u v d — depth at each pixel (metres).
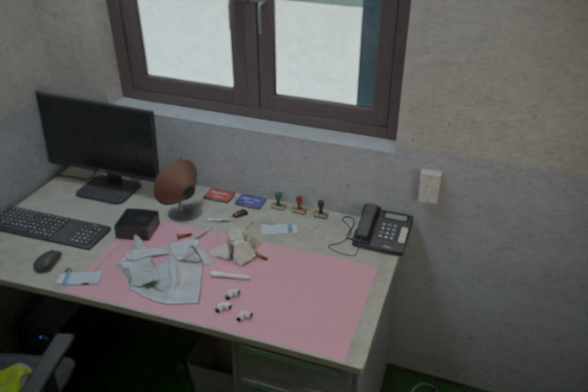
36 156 2.627
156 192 2.373
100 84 2.564
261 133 2.424
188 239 2.300
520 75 1.997
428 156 2.238
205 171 2.613
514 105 2.049
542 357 2.518
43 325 2.515
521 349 2.533
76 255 2.252
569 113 2.008
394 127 2.335
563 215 2.187
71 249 2.282
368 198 2.412
